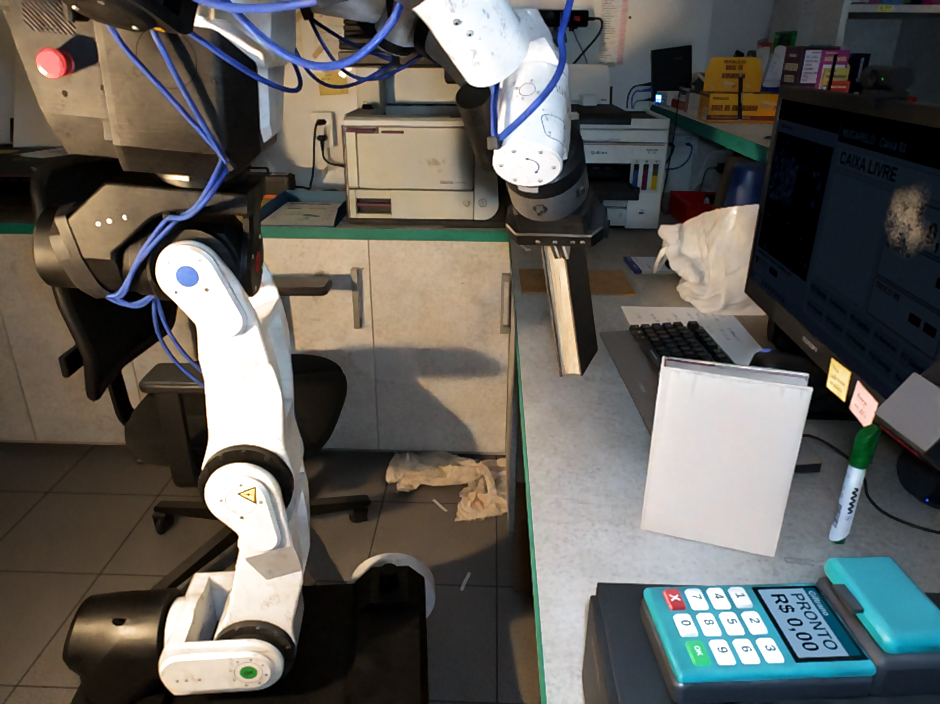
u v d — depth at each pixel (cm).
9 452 231.8
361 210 199.8
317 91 238.5
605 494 80.9
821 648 43.4
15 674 150.6
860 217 85.3
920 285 73.2
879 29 217.8
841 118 90.5
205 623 128.0
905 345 75.6
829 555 71.4
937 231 70.6
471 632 162.2
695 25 226.1
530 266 163.8
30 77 79.1
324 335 210.9
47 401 223.7
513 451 178.5
